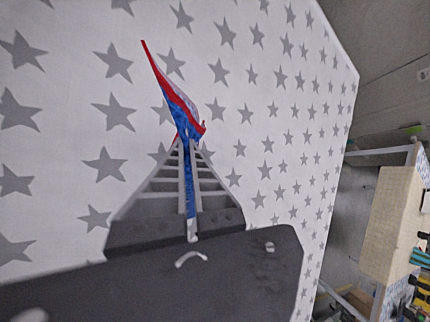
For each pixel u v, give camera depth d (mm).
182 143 125
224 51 273
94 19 183
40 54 166
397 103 732
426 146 1060
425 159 964
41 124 173
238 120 308
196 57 250
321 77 431
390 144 1130
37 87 168
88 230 207
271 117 353
